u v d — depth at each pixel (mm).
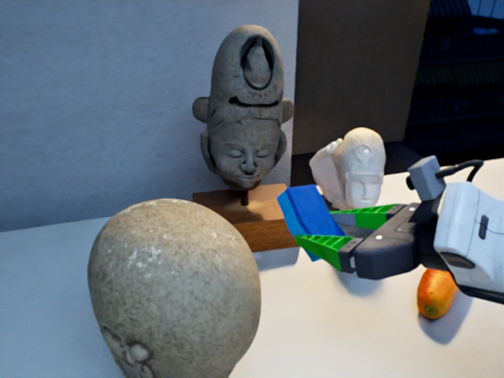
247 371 551
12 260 761
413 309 648
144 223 430
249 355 574
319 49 2562
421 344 589
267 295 677
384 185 1009
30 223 925
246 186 707
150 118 890
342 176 784
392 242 407
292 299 669
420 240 407
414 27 2680
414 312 643
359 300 666
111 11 770
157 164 946
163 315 386
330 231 530
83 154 885
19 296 678
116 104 855
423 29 2706
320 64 2612
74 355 575
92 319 633
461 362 562
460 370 551
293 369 554
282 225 758
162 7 792
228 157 682
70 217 947
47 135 844
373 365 559
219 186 1024
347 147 754
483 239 343
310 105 2732
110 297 407
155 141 918
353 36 2586
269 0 844
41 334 608
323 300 667
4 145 829
